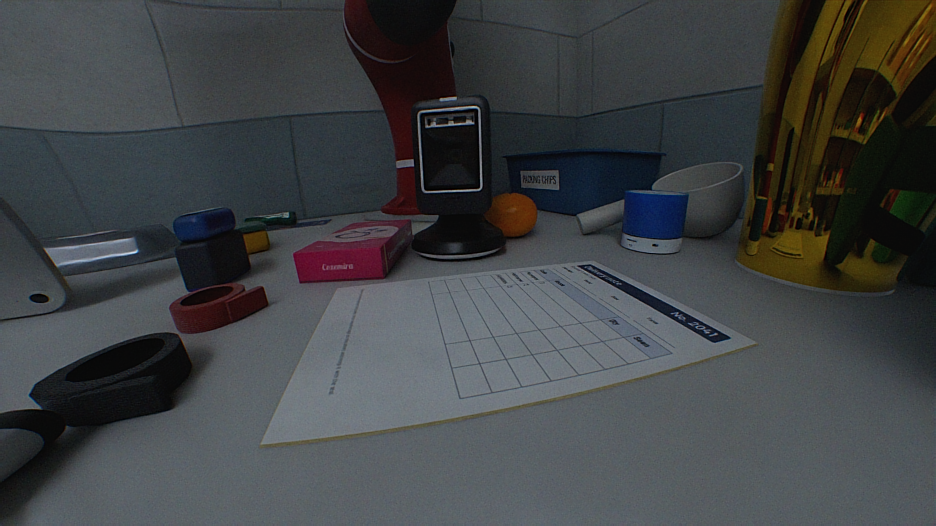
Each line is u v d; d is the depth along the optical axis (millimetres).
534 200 602
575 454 84
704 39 469
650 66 586
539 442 90
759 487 67
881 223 154
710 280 210
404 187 543
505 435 93
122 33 434
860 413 84
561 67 770
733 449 79
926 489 64
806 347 122
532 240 349
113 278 292
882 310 151
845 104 149
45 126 436
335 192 673
